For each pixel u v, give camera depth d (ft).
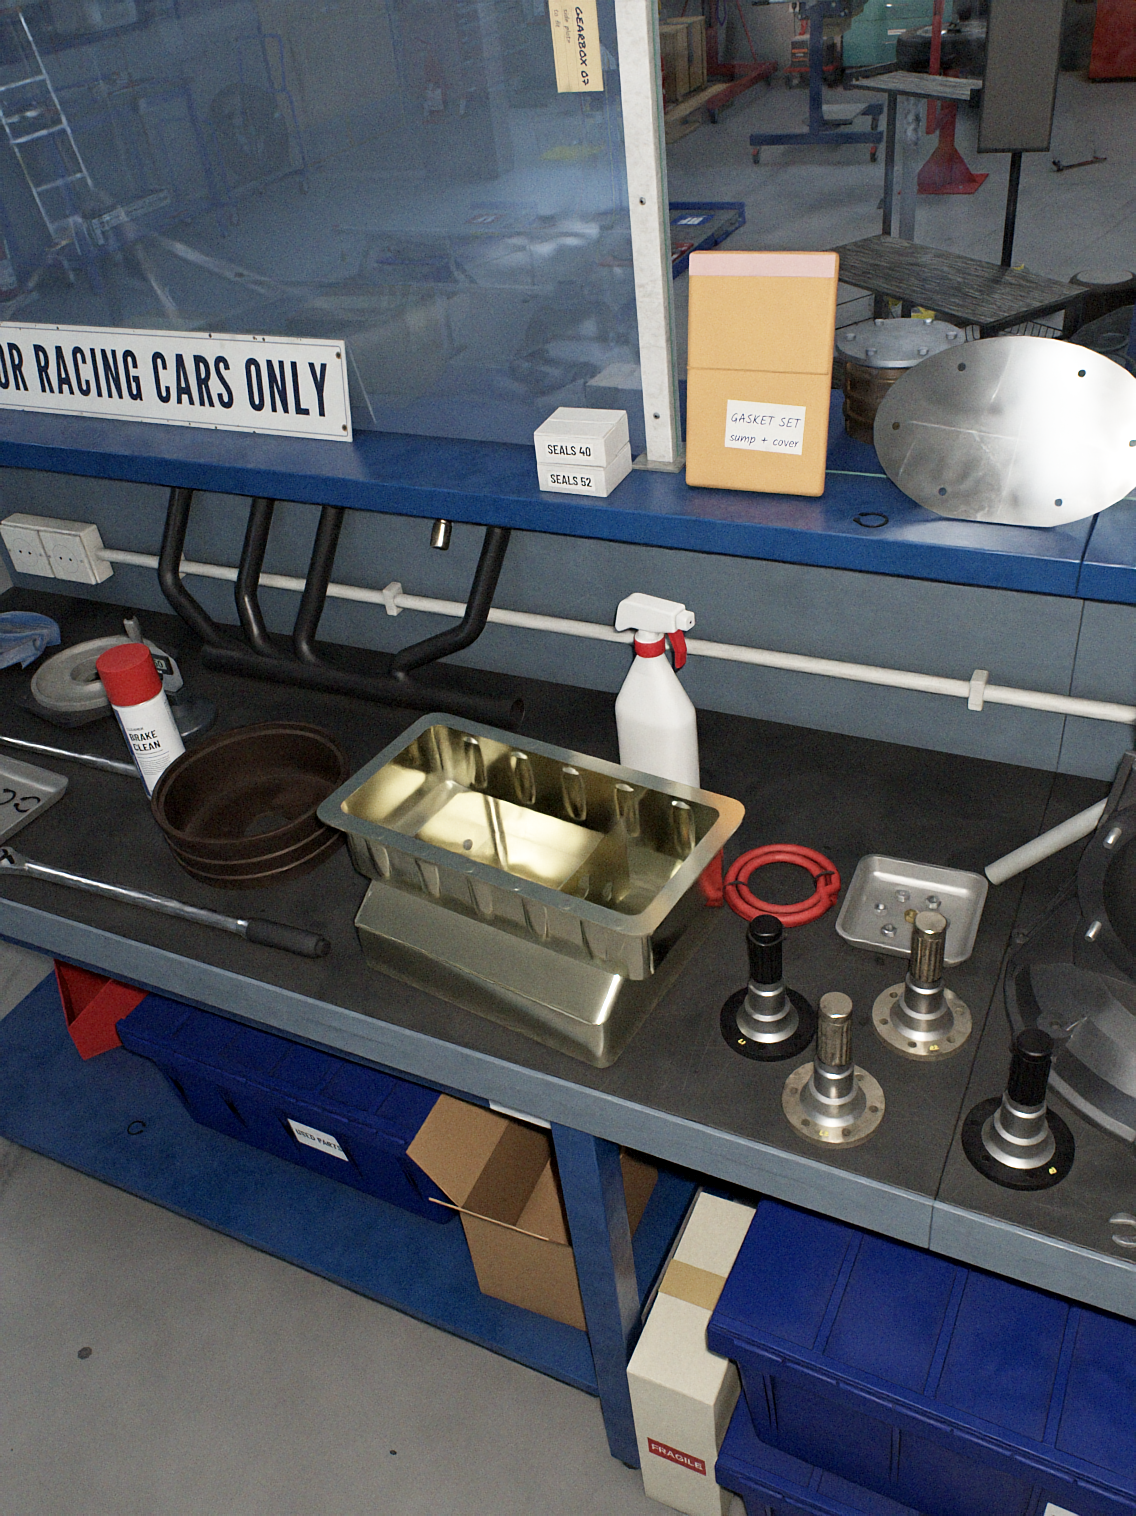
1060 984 3.761
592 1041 3.851
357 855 4.263
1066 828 4.174
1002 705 4.775
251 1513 5.702
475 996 4.091
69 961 5.837
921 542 4.108
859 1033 3.936
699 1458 5.099
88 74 23.935
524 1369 6.091
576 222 23.174
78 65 23.699
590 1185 4.338
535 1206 6.092
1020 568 4.004
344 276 22.022
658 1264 5.794
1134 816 3.294
